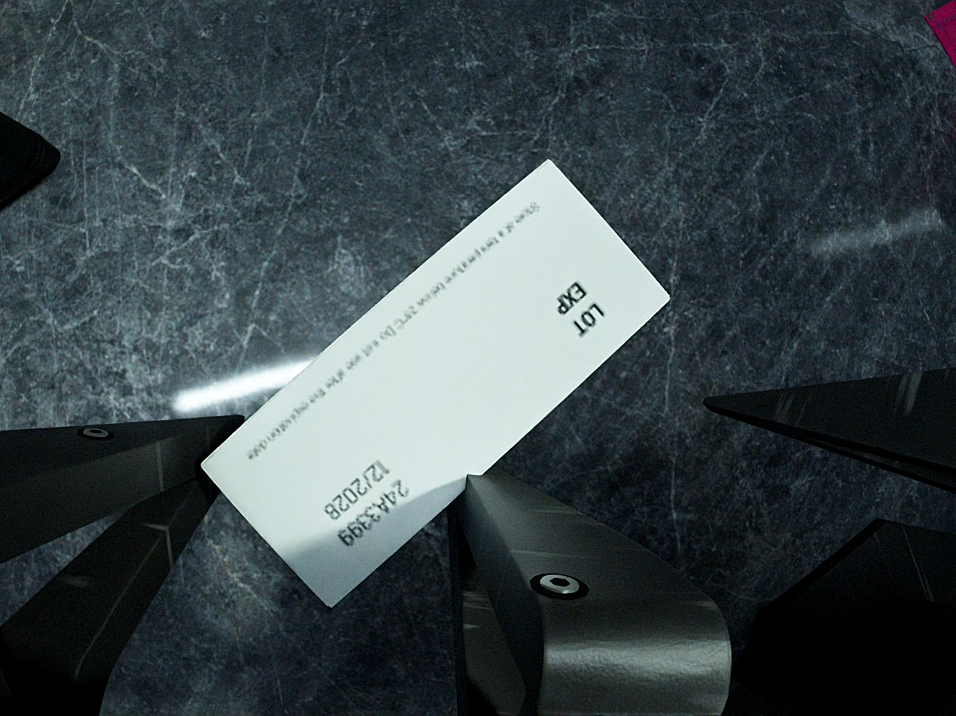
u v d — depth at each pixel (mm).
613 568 63
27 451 65
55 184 237
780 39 276
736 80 272
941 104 287
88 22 241
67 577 80
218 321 243
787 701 252
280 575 241
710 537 261
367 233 251
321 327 247
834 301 272
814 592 255
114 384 237
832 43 280
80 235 238
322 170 250
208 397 241
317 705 240
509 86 260
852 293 273
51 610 75
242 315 244
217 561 239
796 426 103
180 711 233
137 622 86
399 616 246
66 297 236
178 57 245
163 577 94
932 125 285
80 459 69
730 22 273
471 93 258
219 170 245
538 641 51
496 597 69
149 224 241
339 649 242
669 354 262
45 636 71
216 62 247
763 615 256
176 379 240
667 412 261
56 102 238
